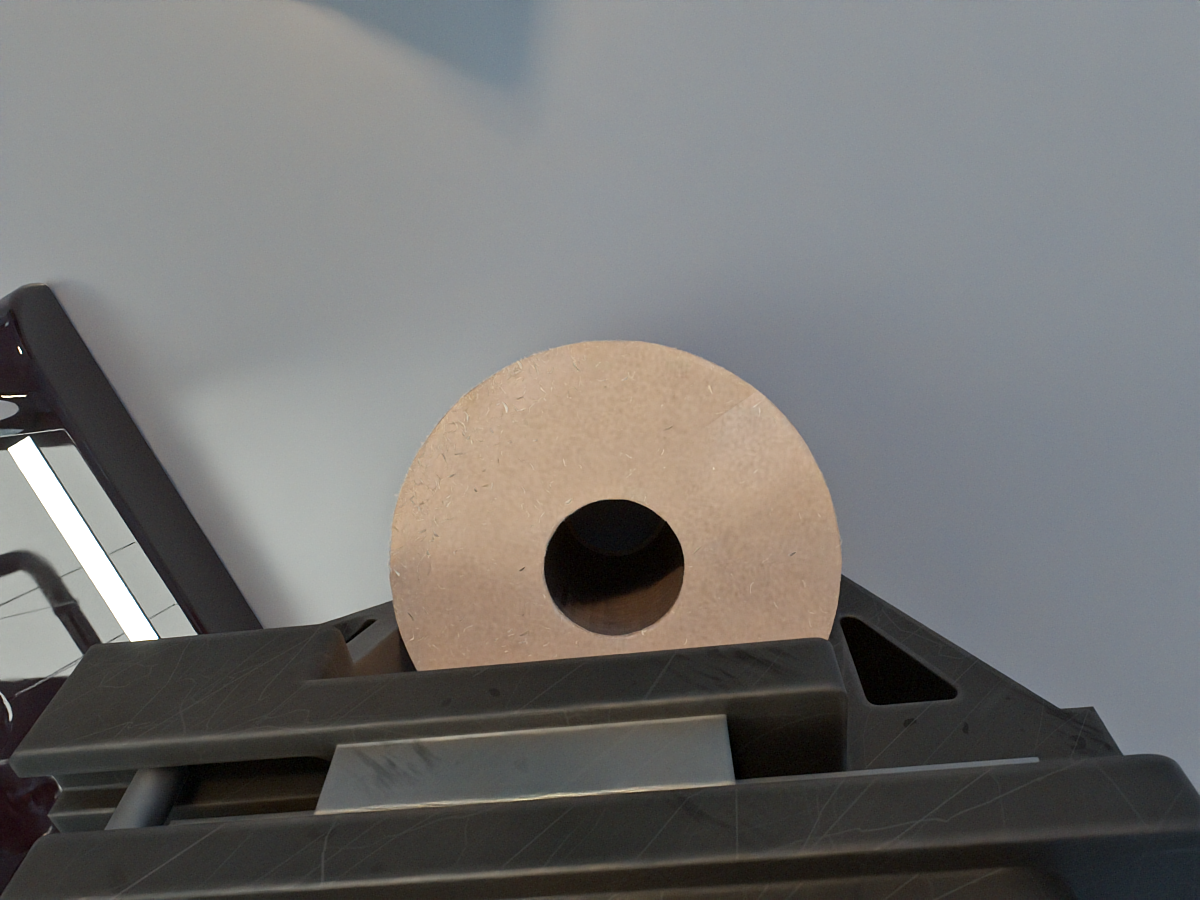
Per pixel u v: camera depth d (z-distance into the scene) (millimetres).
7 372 154
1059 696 177
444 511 119
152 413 175
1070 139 166
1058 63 165
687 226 169
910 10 164
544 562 120
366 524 176
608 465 118
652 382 117
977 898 67
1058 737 103
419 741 86
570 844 72
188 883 73
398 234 170
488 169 169
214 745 88
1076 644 176
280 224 170
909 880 69
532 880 70
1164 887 70
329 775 84
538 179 169
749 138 167
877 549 175
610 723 85
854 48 165
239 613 173
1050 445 172
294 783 93
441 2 166
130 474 163
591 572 158
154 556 158
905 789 72
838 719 84
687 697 83
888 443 173
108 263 172
